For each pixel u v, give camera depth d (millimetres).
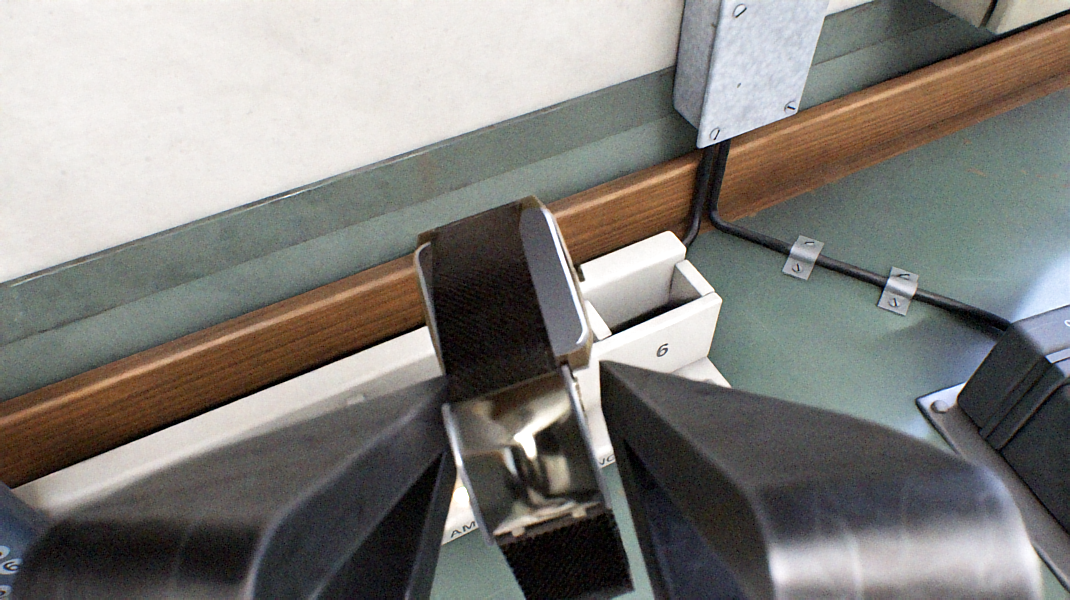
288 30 305
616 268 375
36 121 285
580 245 465
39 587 57
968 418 393
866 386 412
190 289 372
